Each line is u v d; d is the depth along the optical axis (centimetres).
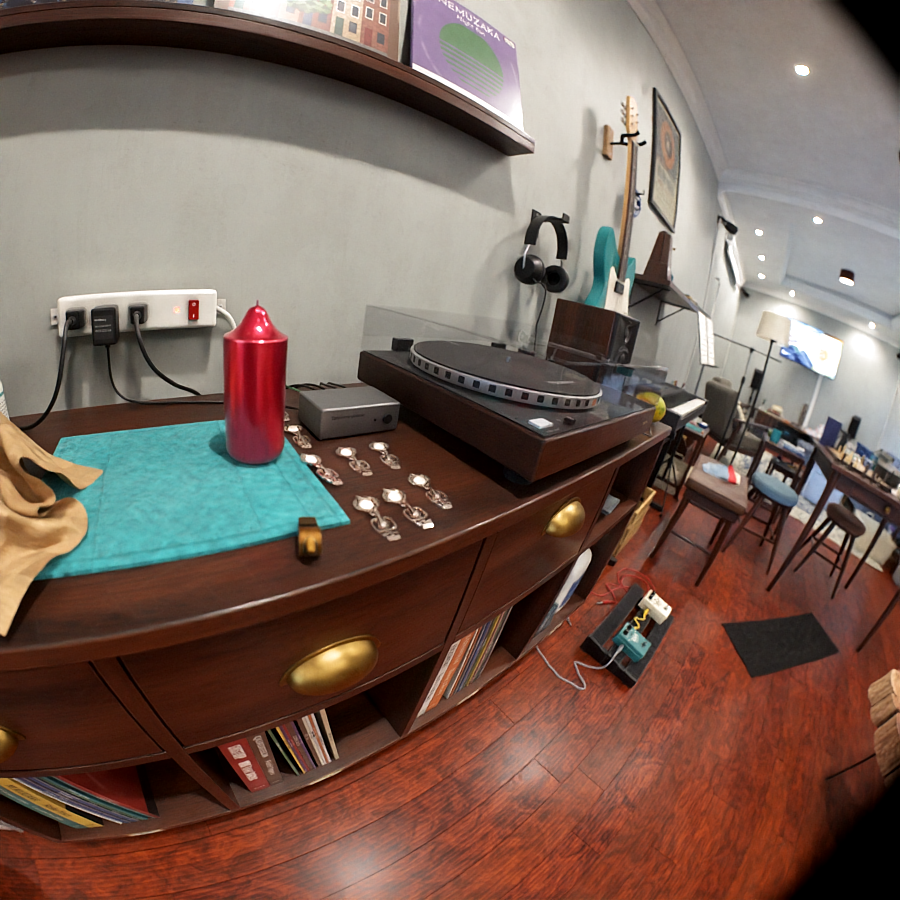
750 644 83.9
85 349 41.9
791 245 201.6
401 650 35.1
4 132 21.5
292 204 50.7
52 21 13.9
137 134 33.5
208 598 19.6
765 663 73.0
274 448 34.1
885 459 75.6
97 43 22.2
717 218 195.5
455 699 62.9
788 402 354.7
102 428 36.9
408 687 49.4
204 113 37.0
